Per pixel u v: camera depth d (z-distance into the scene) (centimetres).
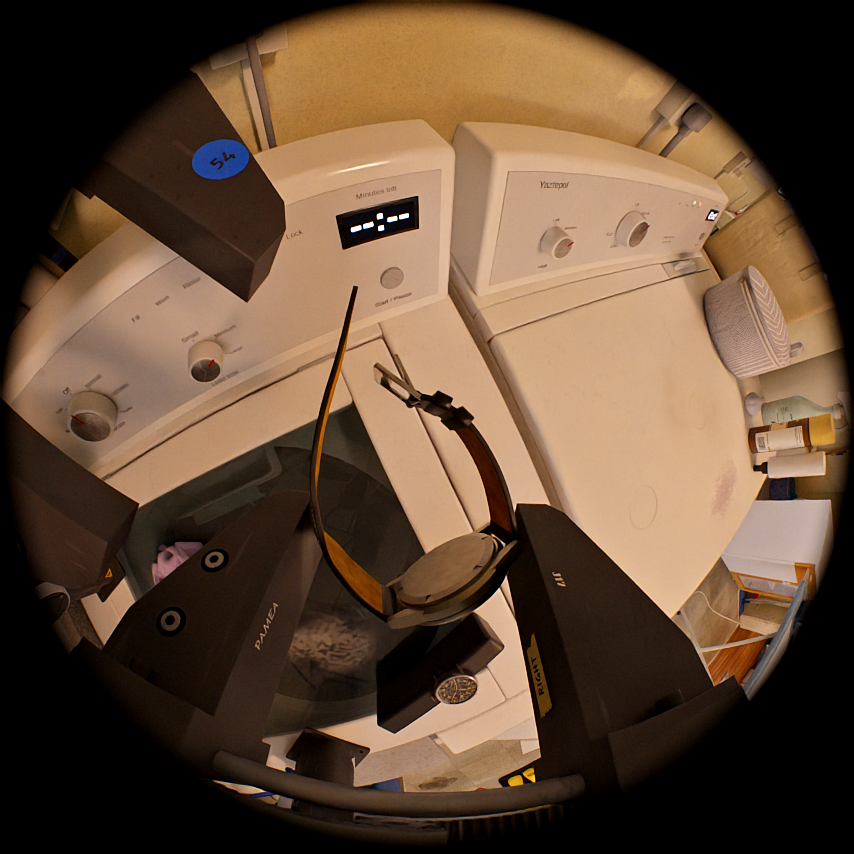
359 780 22.0
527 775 95.7
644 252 40.0
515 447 32.4
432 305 33.4
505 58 18.7
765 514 111.3
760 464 42.0
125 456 25.1
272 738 21.9
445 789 92.9
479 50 17.3
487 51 17.5
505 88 24.1
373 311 30.3
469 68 20.1
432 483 30.2
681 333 40.8
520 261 31.7
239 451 27.7
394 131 17.6
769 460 36.5
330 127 24.3
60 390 14.4
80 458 20.7
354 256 23.6
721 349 40.7
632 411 35.9
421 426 30.9
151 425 25.4
